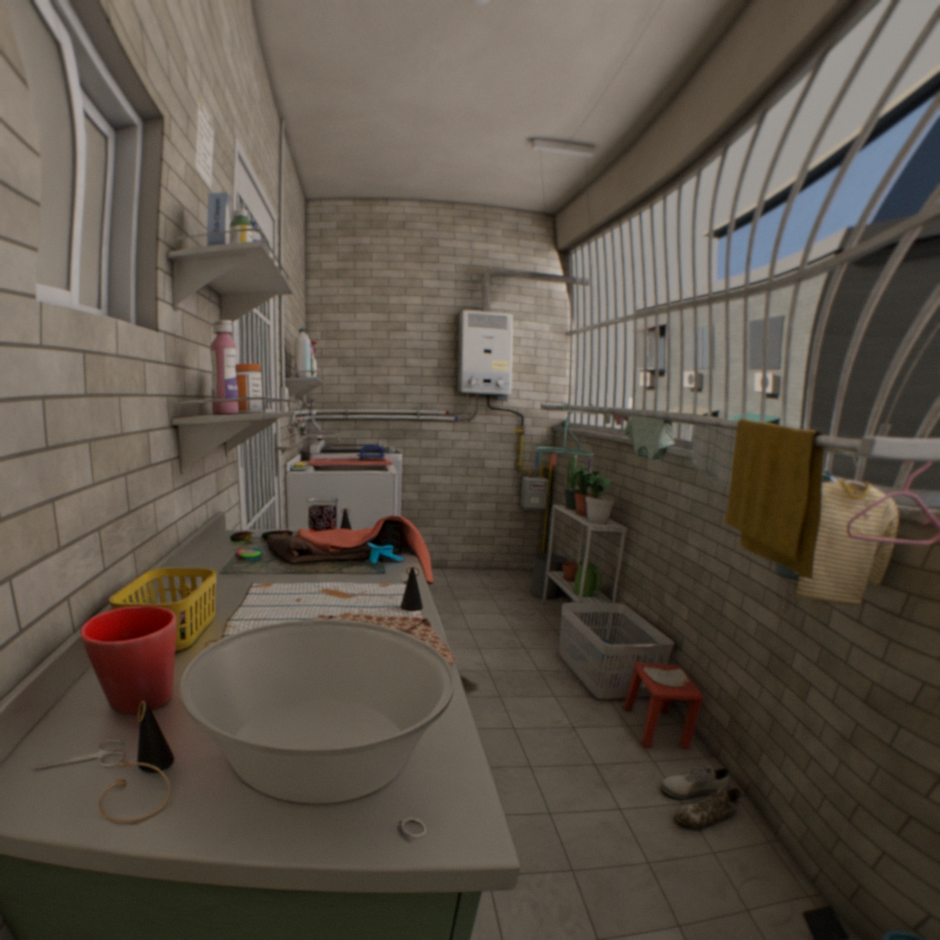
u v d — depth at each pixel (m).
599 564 3.009
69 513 0.661
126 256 0.830
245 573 1.075
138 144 0.729
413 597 0.861
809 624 1.301
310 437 3.770
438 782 0.481
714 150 1.460
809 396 1.239
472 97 1.642
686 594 2.082
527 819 1.608
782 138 1.248
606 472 2.850
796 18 1.217
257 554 1.170
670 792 1.629
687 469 2.008
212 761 0.513
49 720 0.575
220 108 1.023
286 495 2.726
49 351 0.562
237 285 1.202
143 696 0.580
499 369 3.369
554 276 3.079
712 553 1.870
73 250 0.645
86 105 0.619
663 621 2.286
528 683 2.420
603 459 2.876
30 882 0.445
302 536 1.238
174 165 0.821
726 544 1.768
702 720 1.937
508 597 3.490
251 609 0.883
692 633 2.037
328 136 2.074
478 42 1.374
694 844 1.421
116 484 0.799
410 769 0.500
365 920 0.431
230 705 0.552
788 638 1.411
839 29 1.166
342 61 1.456
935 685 0.875
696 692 1.838
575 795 1.697
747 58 1.322
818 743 1.232
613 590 2.827
